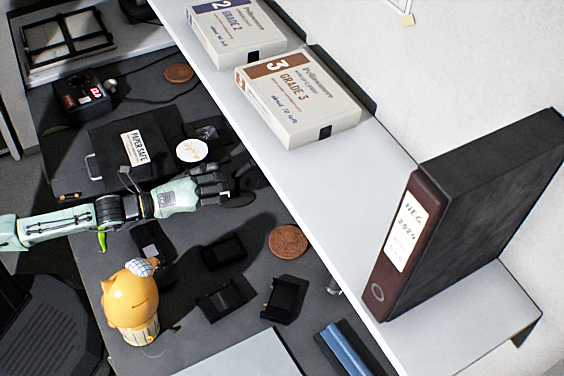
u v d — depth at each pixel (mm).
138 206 1200
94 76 1580
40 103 1589
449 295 718
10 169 2492
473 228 578
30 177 2467
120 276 961
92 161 1446
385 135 914
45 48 1695
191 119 1571
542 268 682
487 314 701
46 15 1870
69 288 1824
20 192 2405
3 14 1948
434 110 788
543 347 724
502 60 626
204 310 1156
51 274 1880
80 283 2124
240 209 1369
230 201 1372
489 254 715
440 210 484
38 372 1615
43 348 1669
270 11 1147
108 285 946
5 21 1975
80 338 1706
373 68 896
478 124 710
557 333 688
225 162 1463
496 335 680
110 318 989
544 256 671
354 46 923
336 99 906
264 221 1349
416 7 737
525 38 579
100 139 1412
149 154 1385
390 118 904
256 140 888
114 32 1804
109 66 1718
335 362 1109
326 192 825
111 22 1844
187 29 1087
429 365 651
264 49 1007
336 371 1106
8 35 2028
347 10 900
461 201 491
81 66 1675
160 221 1331
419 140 850
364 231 782
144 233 1269
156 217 1230
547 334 708
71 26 1796
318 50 1044
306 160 866
